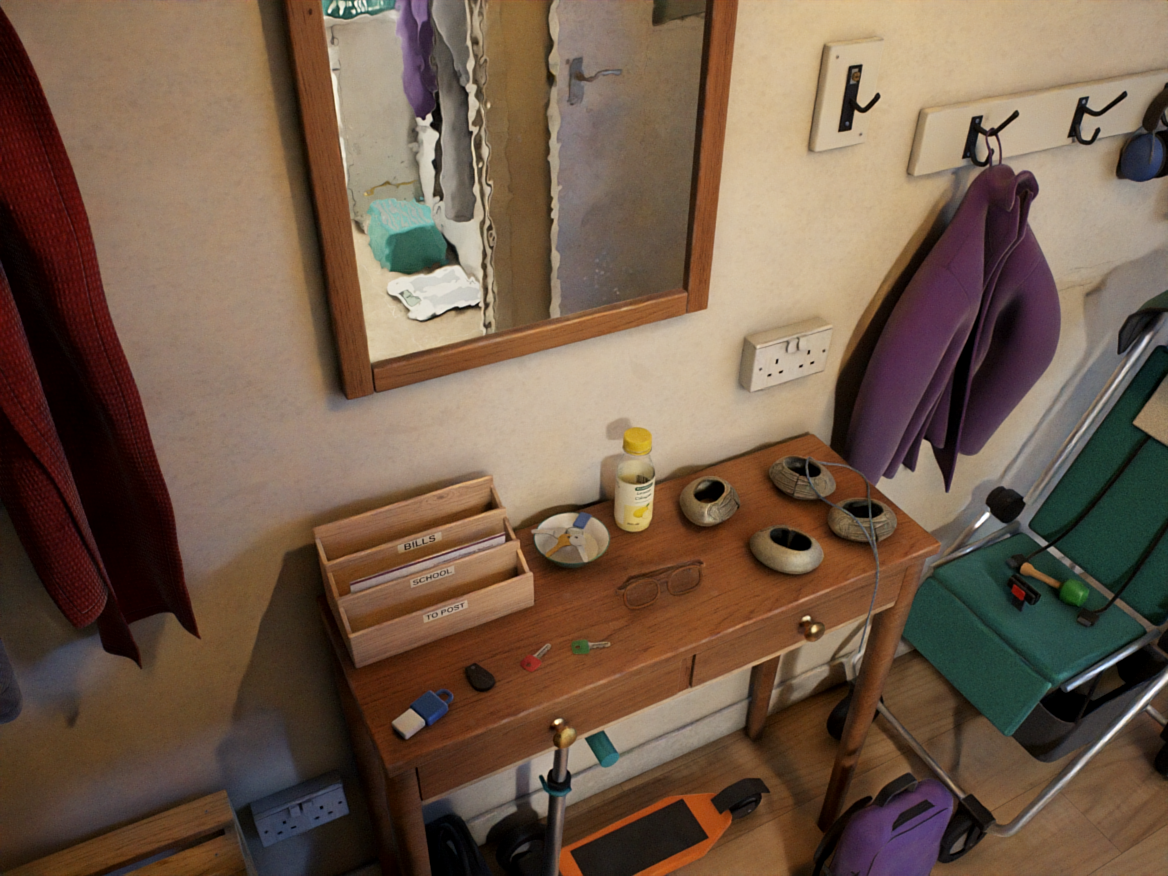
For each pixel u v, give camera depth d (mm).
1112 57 1500
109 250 969
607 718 1301
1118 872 1858
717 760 2057
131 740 1341
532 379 1318
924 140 1384
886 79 1314
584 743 1882
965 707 2173
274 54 940
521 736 1232
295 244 1057
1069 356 1927
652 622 1297
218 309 1057
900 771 2039
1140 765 2053
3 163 796
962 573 1836
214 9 894
